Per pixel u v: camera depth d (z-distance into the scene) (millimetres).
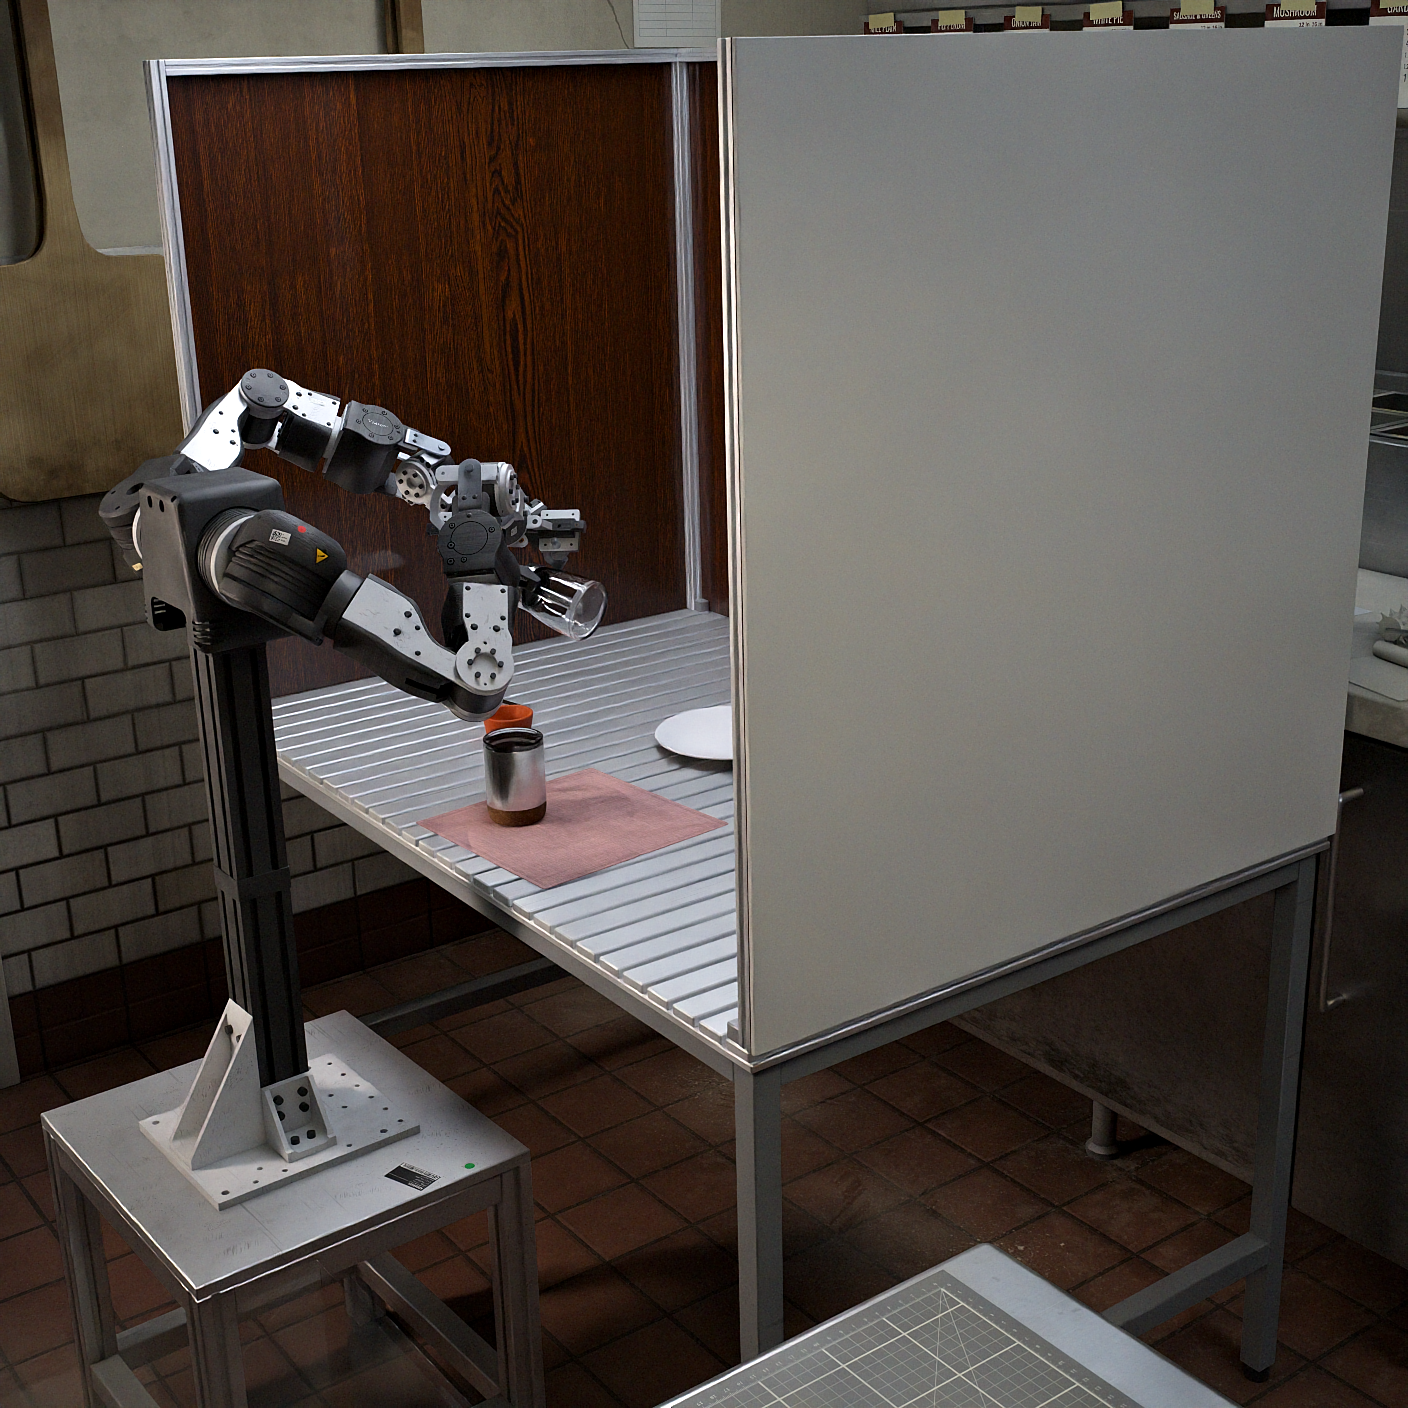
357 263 2737
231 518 1925
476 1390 2506
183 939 3437
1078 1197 2893
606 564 3117
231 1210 2075
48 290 2920
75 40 2957
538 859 2227
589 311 2982
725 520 3124
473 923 3808
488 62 2759
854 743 1754
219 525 1921
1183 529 1952
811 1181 2951
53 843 3249
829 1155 3020
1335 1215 2496
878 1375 1166
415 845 2304
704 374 3088
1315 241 1964
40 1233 2869
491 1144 2189
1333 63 1913
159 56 3038
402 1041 3406
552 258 2921
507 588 1908
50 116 2864
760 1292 1882
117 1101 2301
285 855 2113
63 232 2914
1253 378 1959
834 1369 1172
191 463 2130
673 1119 3134
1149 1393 1148
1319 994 2380
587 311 2980
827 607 1694
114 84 3008
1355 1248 2754
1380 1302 2635
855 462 1673
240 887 2086
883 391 1672
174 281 2569
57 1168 2269
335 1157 2153
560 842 2274
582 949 2010
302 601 1860
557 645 3051
